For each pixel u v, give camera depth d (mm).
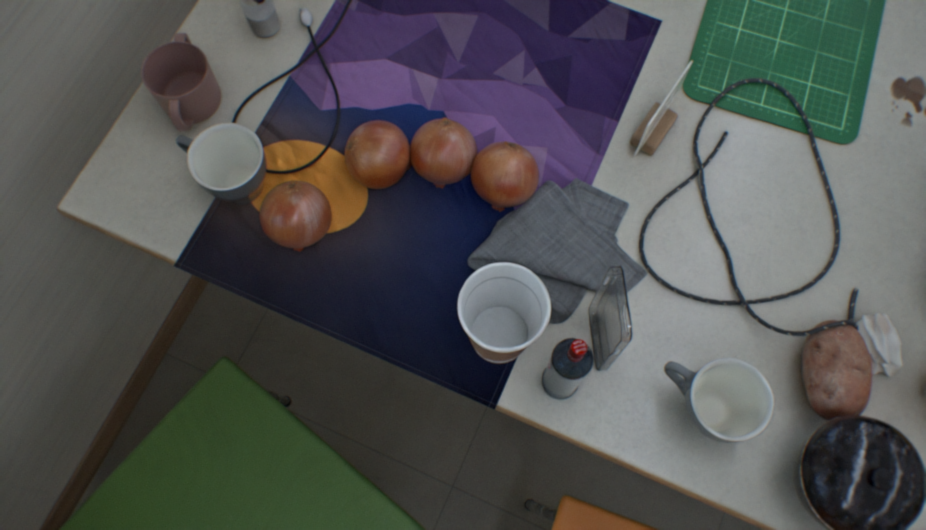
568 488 1528
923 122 965
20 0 912
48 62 992
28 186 1047
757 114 962
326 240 900
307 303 874
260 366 1600
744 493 813
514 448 1552
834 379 800
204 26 997
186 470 1082
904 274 898
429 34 997
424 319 870
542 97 968
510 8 1012
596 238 901
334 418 1566
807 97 971
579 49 993
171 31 1207
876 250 907
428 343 861
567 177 932
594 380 851
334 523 1061
